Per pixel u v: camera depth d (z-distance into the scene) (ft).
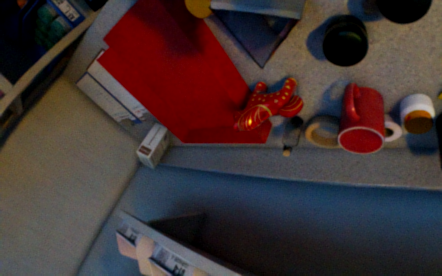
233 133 2.063
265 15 1.085
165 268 1.303
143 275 2.167
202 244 2.050
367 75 1.109
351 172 1.552
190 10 1.052
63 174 2.883
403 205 1.290
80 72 2.552
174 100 2.165
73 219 2.937
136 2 1.301
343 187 1.650
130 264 2.385
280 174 1.921
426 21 0.731
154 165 2.964
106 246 2.883
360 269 1.208
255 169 2.124
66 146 2.940
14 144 2.357
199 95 1.920
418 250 1.058
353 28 0.793
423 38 0.797
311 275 1.362
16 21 2.098
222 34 1.299
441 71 0.860
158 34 1.484
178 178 2.971
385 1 0.609
